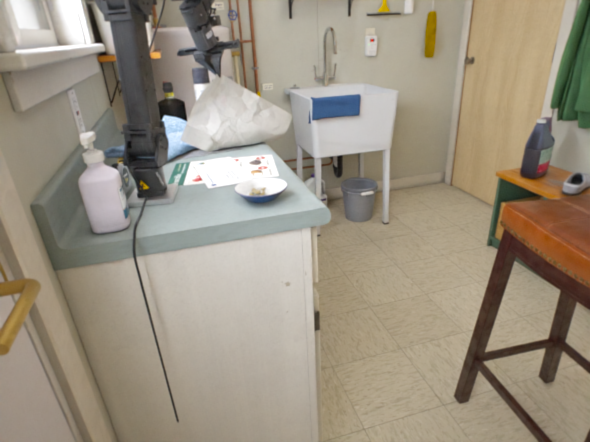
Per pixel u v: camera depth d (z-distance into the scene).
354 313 1.932
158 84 2.035
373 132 2.440
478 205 2.983
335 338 1.783
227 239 0.759
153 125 0.825
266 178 0.886
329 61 2.764
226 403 0.937
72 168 0.844
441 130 3.233
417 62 2.941
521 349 1.391
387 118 2.422
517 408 1.167
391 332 1.800
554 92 2.125
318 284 2.165
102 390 0.827
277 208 0.795
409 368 1.606
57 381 0.628
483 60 2.775
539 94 2.392
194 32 1.014
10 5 0.928
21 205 0.569
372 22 2.735
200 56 1.071
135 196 0.860
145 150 0.825
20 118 0.662
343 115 2.312
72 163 0.856
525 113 2.513
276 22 2.570
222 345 0.864
